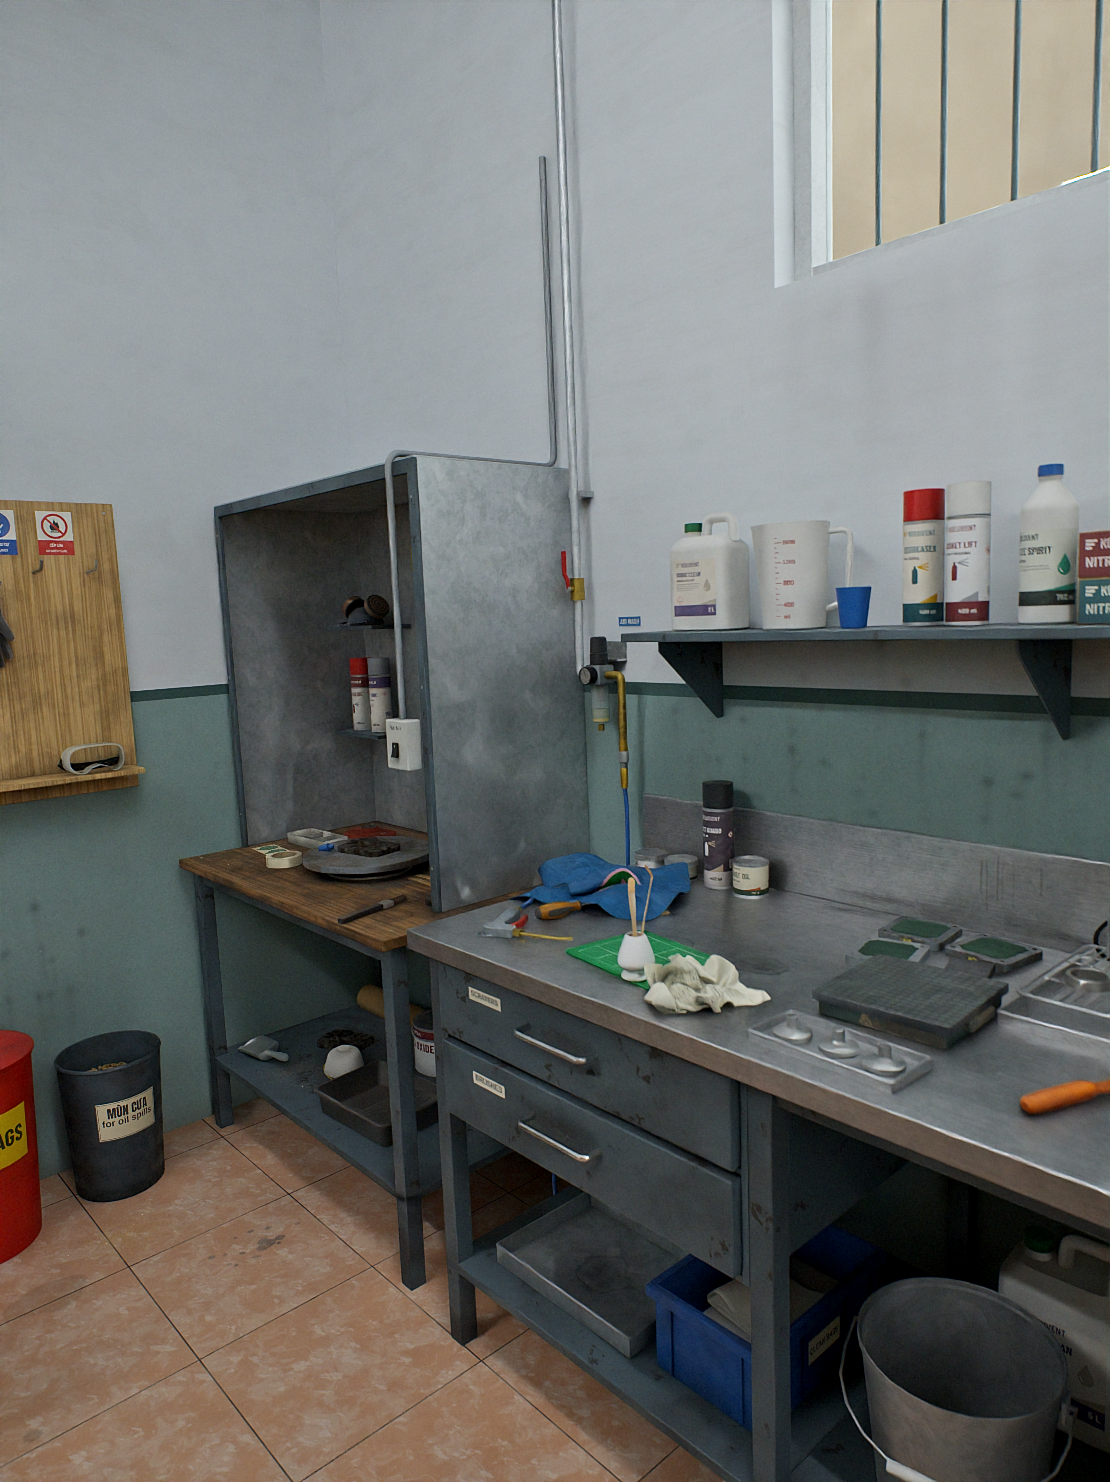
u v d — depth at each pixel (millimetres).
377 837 2741
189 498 2779
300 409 2984
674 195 2057
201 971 2901
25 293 2470
